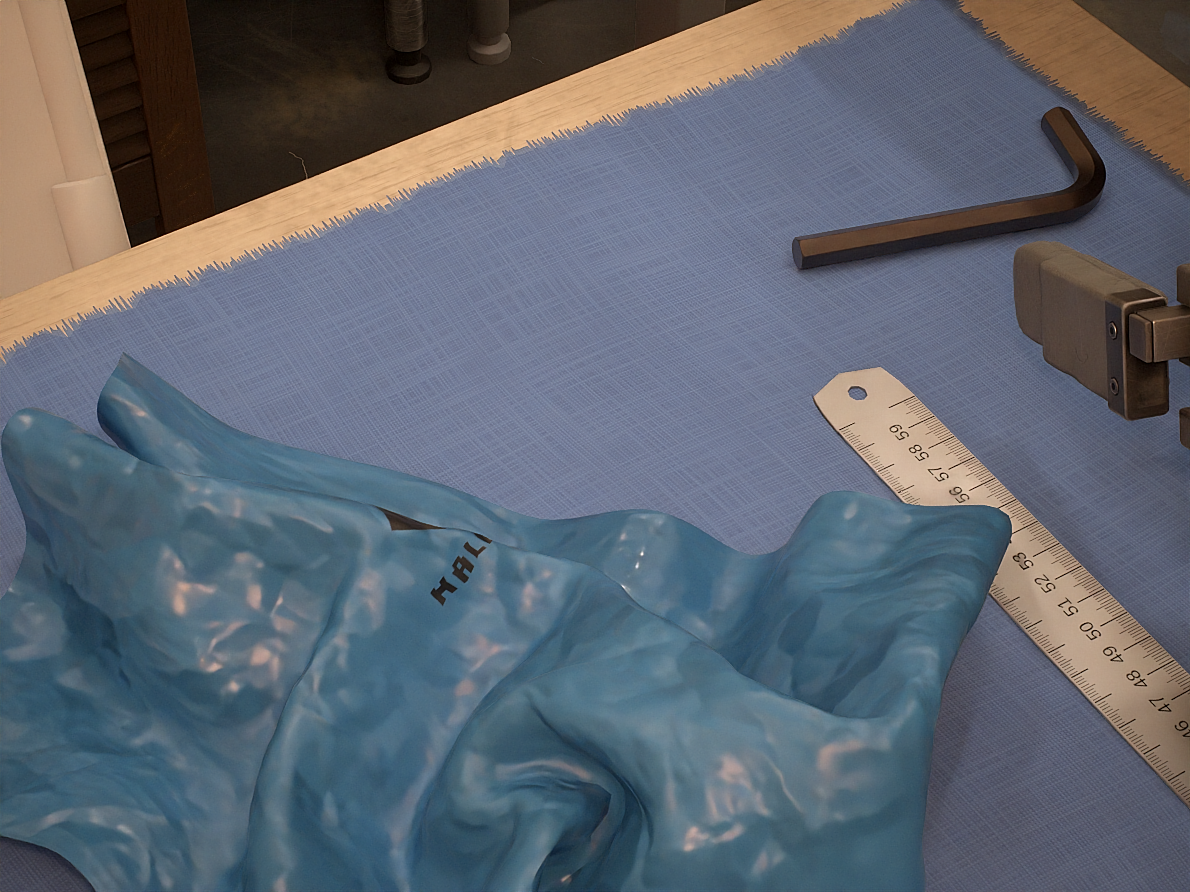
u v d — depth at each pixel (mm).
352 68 1986
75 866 532
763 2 822
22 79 876
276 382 680
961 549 566
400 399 676
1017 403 681
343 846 545
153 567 571
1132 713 599
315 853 537
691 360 691
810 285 716
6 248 894
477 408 674
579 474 657
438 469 657
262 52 1999
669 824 498
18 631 608
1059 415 678
